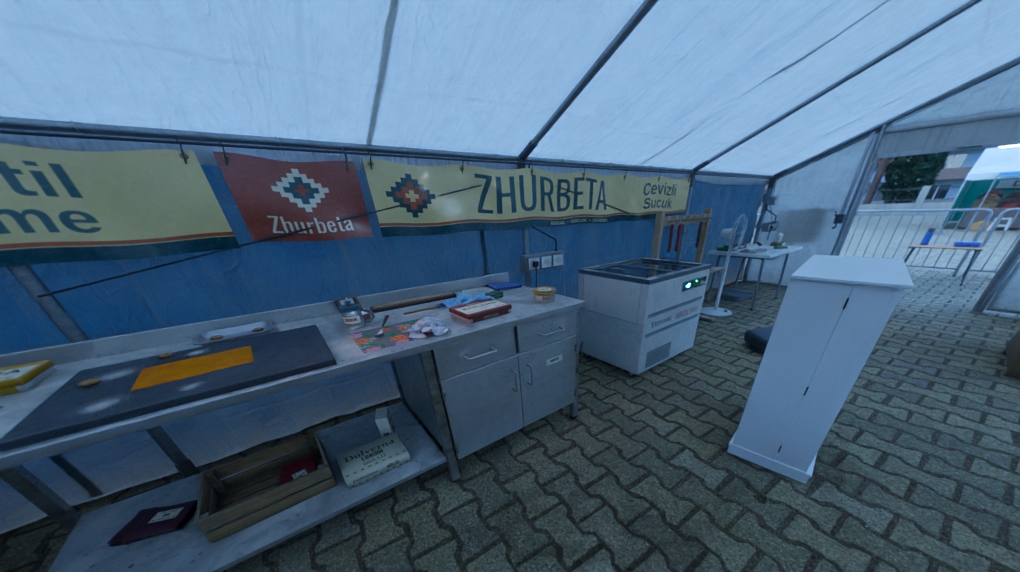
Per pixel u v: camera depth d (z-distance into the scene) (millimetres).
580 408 1943
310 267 1553
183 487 1262
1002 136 2850
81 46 815
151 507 1179
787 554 1101
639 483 1404
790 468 1382
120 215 1096
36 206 980
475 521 1257
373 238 1680
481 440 1420
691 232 3570
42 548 1215
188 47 879
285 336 1123
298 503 1171
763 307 3657
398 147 1521
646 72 1512
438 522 1262
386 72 1121
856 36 1693
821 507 1264
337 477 1284
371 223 1645
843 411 1830
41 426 666
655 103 1740
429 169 1615
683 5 1215
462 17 1010
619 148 2174
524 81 1367
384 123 1363
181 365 922
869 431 1667
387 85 1174
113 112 1004
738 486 1370
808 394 1235
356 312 1211
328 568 1108
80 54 831
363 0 886
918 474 1398
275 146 1299
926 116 3126
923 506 1256
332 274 1616
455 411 1270
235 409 1567
